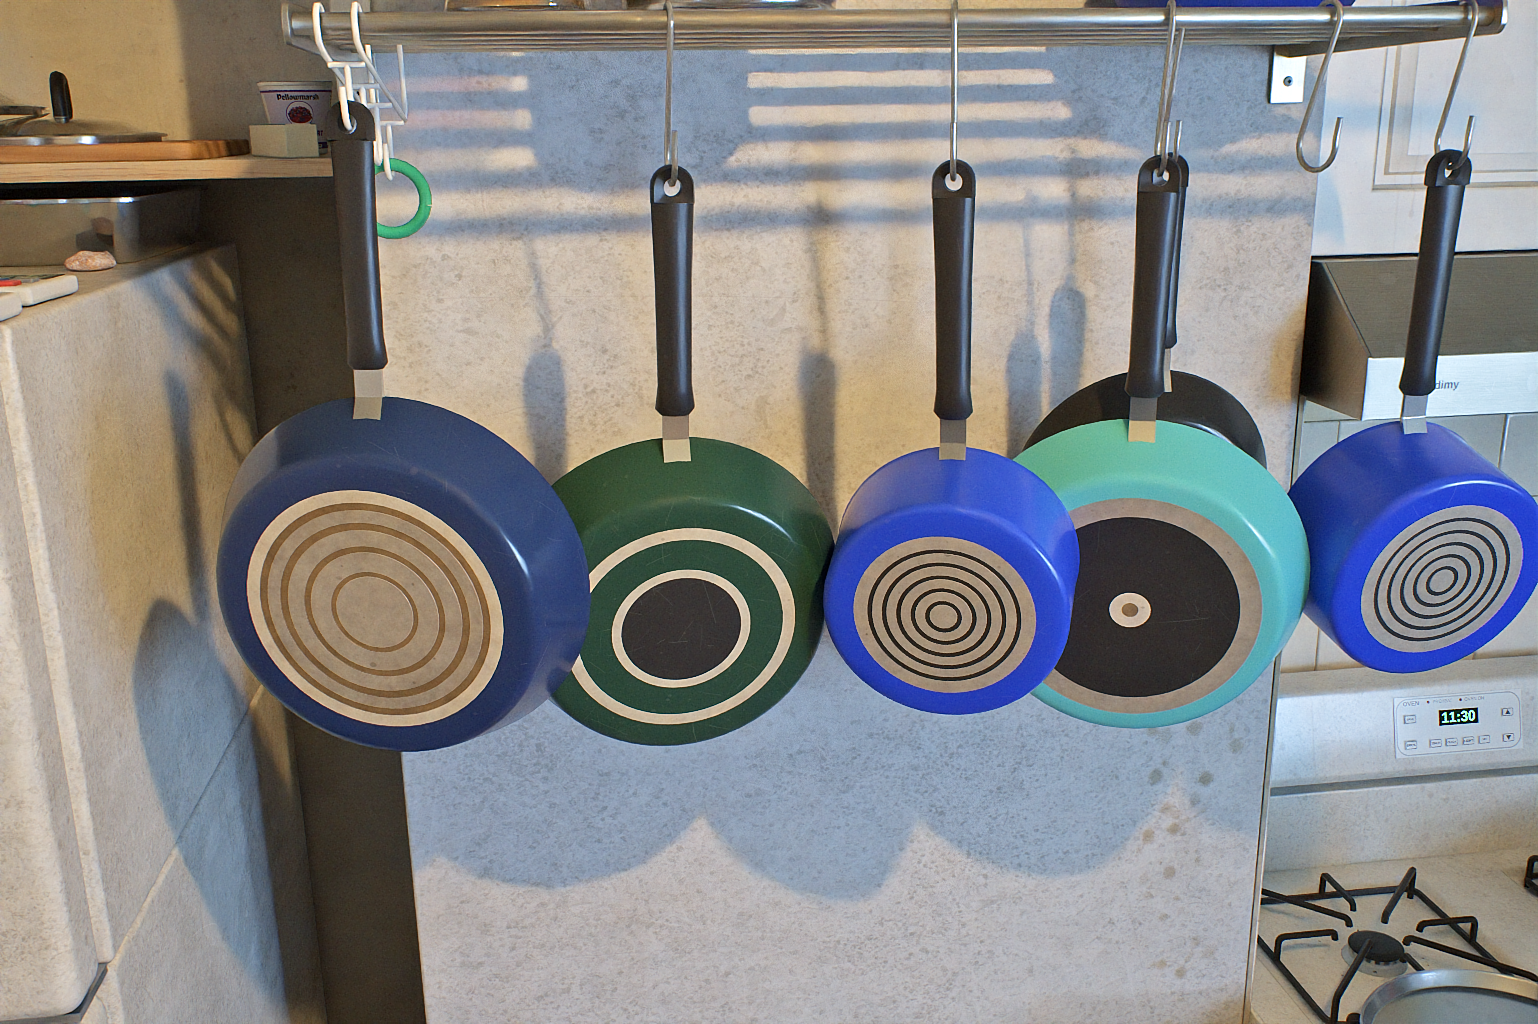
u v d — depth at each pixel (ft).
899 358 3.968
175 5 4.909
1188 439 3.186
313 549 2.900
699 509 3.028
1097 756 4.408
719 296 3.849
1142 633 3.294
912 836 4.391
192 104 5.003
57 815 3.047
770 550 3.115
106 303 3.545
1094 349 4.043
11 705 2.906
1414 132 4.124
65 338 3.247
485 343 3.793
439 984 4.297
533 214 3.720
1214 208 3.980
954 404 3.079
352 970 6.070
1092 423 3.258
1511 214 4.236
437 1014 4.324
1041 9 2.886
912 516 2.972
